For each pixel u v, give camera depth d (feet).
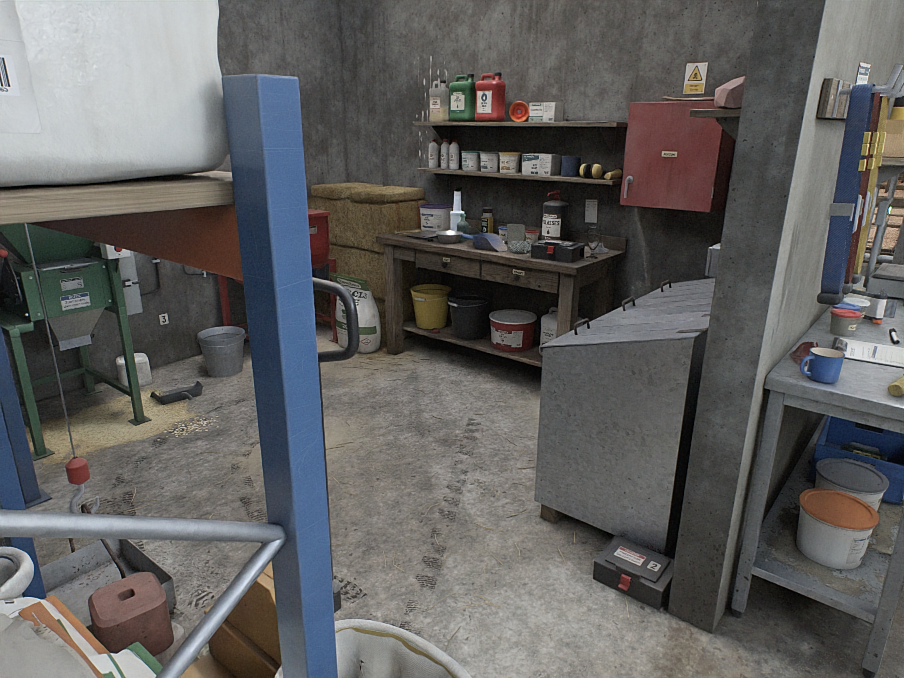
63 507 8.893
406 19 14.534
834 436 9.243
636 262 12.466
